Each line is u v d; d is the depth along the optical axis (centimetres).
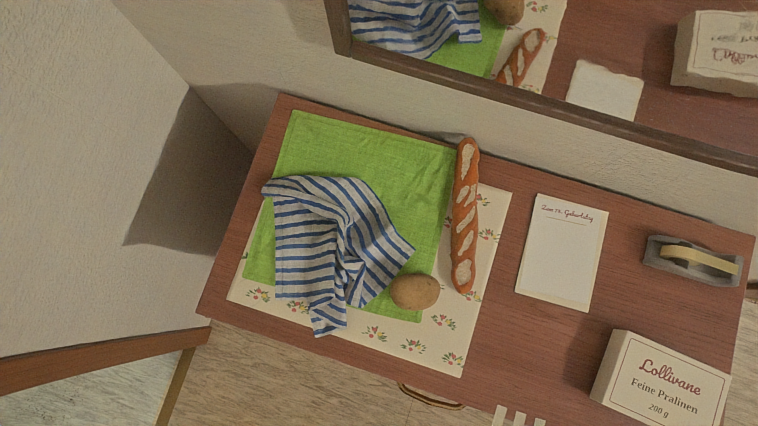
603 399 66.1
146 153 91.2
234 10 61.1
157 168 96.5
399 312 72.6
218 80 89.4
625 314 72.3
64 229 75.7
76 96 69.7
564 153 71.5
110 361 98.5
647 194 76.6
